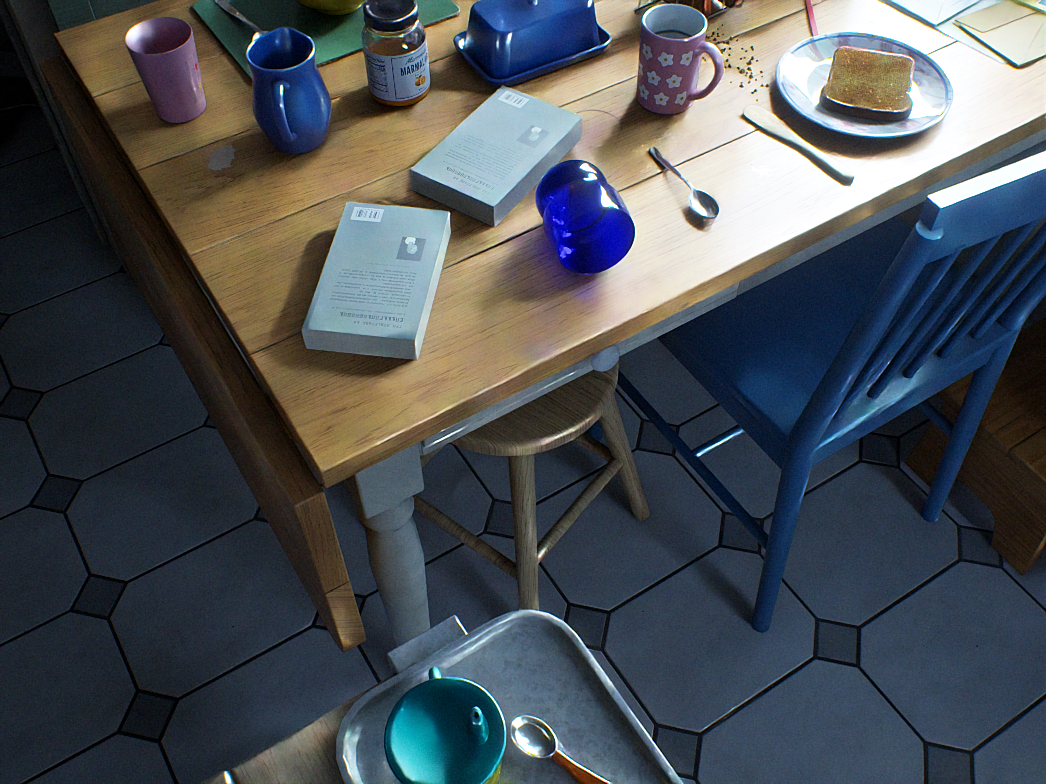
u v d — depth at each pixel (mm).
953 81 1256
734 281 1084
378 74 1196
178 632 1625
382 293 1004
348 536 1729
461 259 1074
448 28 1334
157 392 1921
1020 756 1496
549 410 1329
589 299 1037
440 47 1308
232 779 723
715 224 1103
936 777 1479
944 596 1654
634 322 1030
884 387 1304
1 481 1802
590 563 1695
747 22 1337
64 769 1494
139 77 1273
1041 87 1248
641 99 1220
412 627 1341
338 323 980
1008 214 994
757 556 1701
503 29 1217
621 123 1211
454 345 1001
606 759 732
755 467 1809
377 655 1599
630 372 1943
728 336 1395
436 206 1124
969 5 1350
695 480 1795
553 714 752
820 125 1179
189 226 1107
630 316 1023
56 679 1578
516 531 1429
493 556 1519
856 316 1416
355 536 1729
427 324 1018
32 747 1514
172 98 1185
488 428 1311
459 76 1269
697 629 1622
